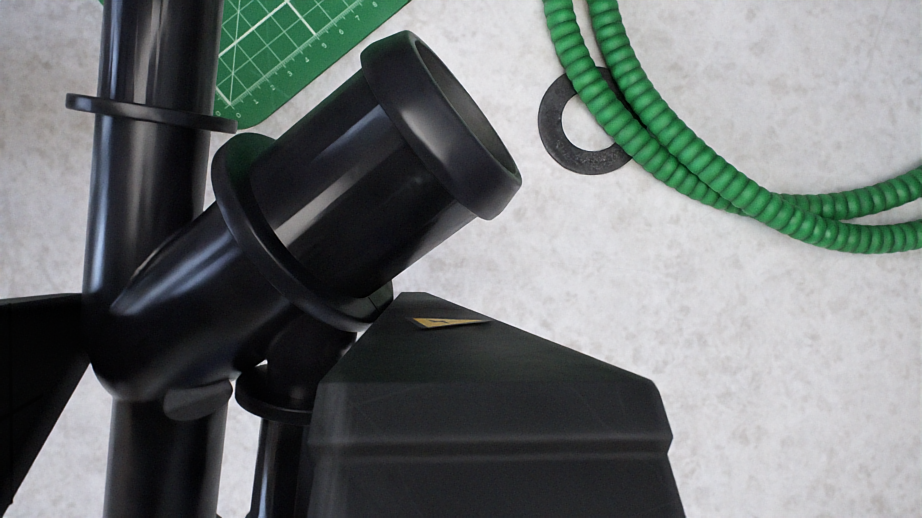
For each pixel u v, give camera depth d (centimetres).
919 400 31.0
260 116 29.6
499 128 30.3
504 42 30.4
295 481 12.0
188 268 11.3
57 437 29.2
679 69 30.7
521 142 30.3
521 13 30.4
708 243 30.6
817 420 30.7
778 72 30.9
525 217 30.3
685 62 30.7
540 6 30.5
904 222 31.1
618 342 30.4
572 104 30.5
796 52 31.0
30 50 29.4
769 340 30.7
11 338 10.8
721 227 30.7
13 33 29.4
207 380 12.2
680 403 30.5
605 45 29.2
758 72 30.9
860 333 30.9
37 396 11.5
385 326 8.0
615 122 28.8
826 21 31.1
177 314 11.4
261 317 11.3
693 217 30.6
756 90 30.9
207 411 12.6
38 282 29.3
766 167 30.8
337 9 29.8
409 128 9.8
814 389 30.8
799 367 30.7
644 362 30.4
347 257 10.8
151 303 11.5
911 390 31.0
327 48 29.8
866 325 30.9
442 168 9.9
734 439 30.5
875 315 30.9
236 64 29.6
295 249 10.6
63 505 29.2
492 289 30.2
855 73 31.1
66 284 29.3
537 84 30.4
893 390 30.9
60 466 29.2
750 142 30.8
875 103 31.1
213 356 11.7
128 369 11.8
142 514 12.5
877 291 31.0
